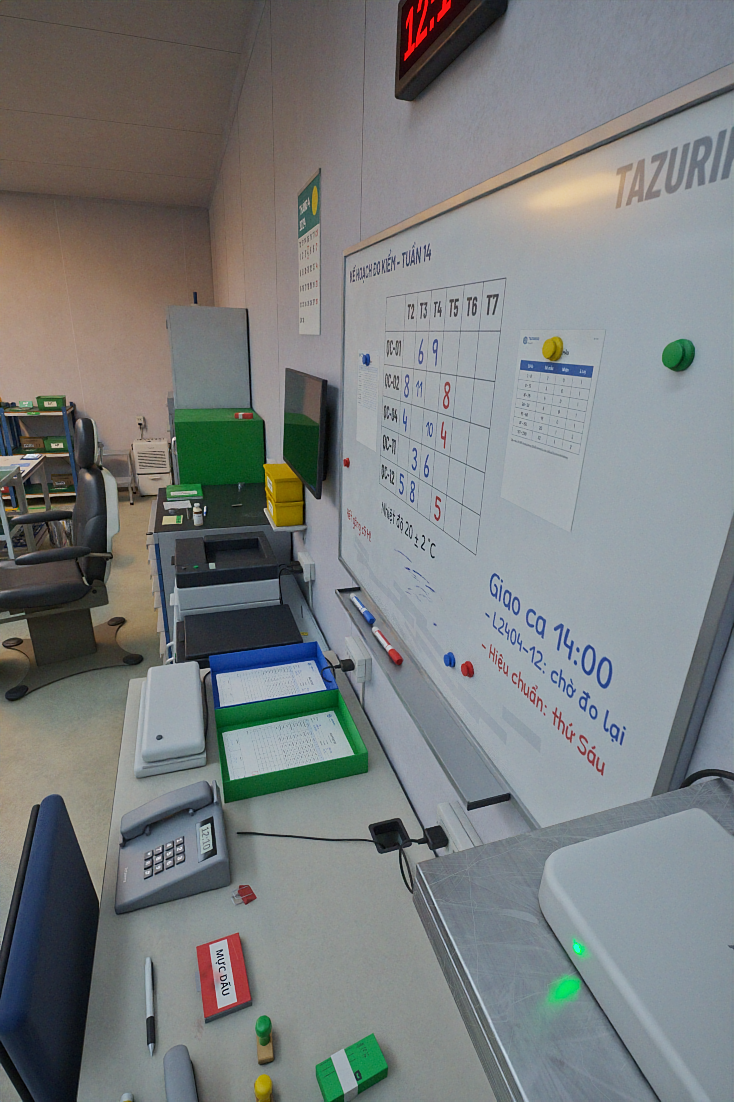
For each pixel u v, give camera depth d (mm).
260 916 953
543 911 295
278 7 1790
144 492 5968
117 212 5260
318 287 1584
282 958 888
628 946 255
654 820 326
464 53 742
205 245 5584
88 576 2764
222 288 4708
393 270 1019
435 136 842
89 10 2106
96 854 1885
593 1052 240
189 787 1100
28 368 5494
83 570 2745
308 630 1951
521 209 635
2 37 2310
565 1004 258
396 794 1221
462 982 277
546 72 589
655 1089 223
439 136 830
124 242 5364
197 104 2981
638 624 520
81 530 2827
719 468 426
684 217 434
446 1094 729
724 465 422
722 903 276
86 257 5313
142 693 1488
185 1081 689
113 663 2959
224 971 853
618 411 521
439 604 952
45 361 5518
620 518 531
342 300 1323
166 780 1239
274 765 1287
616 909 272
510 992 263
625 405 512
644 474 498
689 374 444
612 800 574
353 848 1087
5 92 2861
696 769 484
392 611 1189
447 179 819
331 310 1489
